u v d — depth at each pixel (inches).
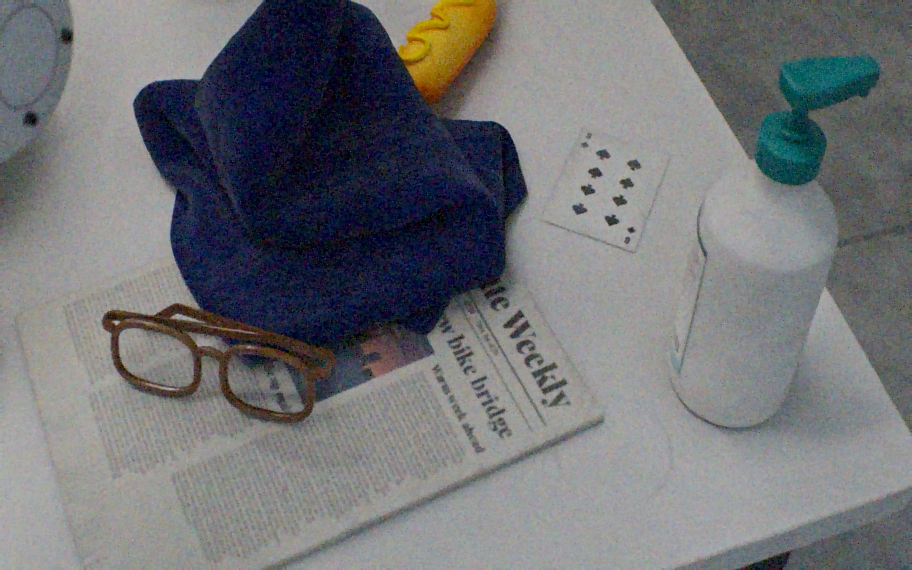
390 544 23.62
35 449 24.91
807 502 24.18
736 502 24.20
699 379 24.64
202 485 24.15
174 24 33.81
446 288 26.47
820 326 27.05
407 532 23.79
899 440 25.10
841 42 80.24
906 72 78.40
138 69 32.58
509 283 27.50
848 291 66.32
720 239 22.20
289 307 26.35
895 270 67.32
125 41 33.35
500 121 31.25
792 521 23.91
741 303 22.55
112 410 25.27
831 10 82.48
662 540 23.67
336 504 23.91
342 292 26.48
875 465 24.72
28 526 23.76
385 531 23.80
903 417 60.97
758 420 25.07
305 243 26.77
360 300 26.28
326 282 26.71
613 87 32.13
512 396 25.55
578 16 34.04
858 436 25.18
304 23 25.61
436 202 26.55
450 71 30.66
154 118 29.42
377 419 25.18
